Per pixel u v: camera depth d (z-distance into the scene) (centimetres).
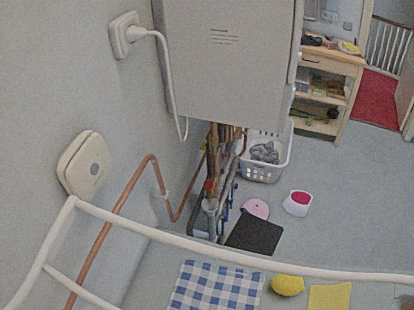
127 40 44.9
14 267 26.8
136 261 72.5
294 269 19.2
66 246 40.7
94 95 43.0
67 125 37.8
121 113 52.8
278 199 193.4
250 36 51.4
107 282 56.6
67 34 31.7
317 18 45.8
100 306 17.0
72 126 39.1
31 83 27.7
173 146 84.9
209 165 103.6
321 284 66.1
